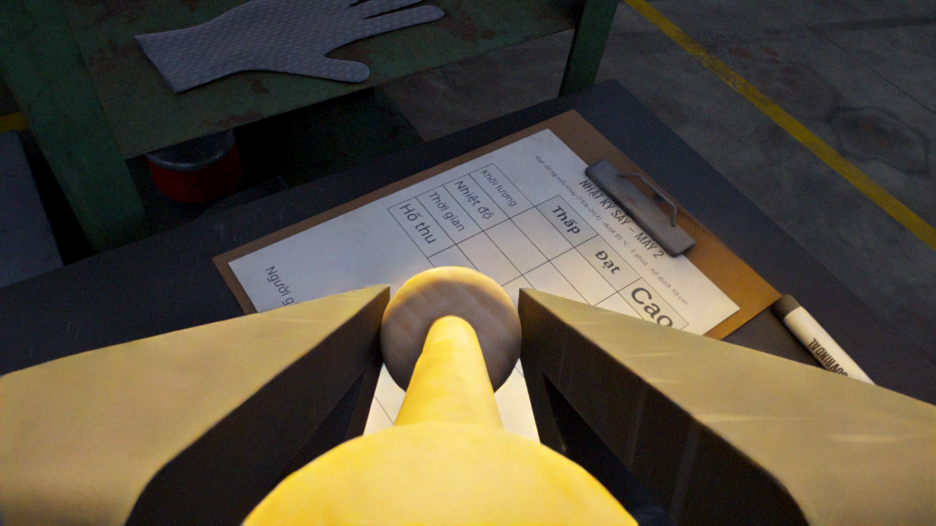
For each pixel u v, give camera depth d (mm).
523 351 107
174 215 892
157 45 501
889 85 2183
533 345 100
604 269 472
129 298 419
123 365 55
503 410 396
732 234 512
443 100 1881
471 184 508
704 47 2197
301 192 489
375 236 467
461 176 512
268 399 54
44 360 387
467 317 95
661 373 60
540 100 1930
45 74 367
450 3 592
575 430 87
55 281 420
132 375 53
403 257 458
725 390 55
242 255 445
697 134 1915
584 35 601
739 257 494
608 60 2090
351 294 97
